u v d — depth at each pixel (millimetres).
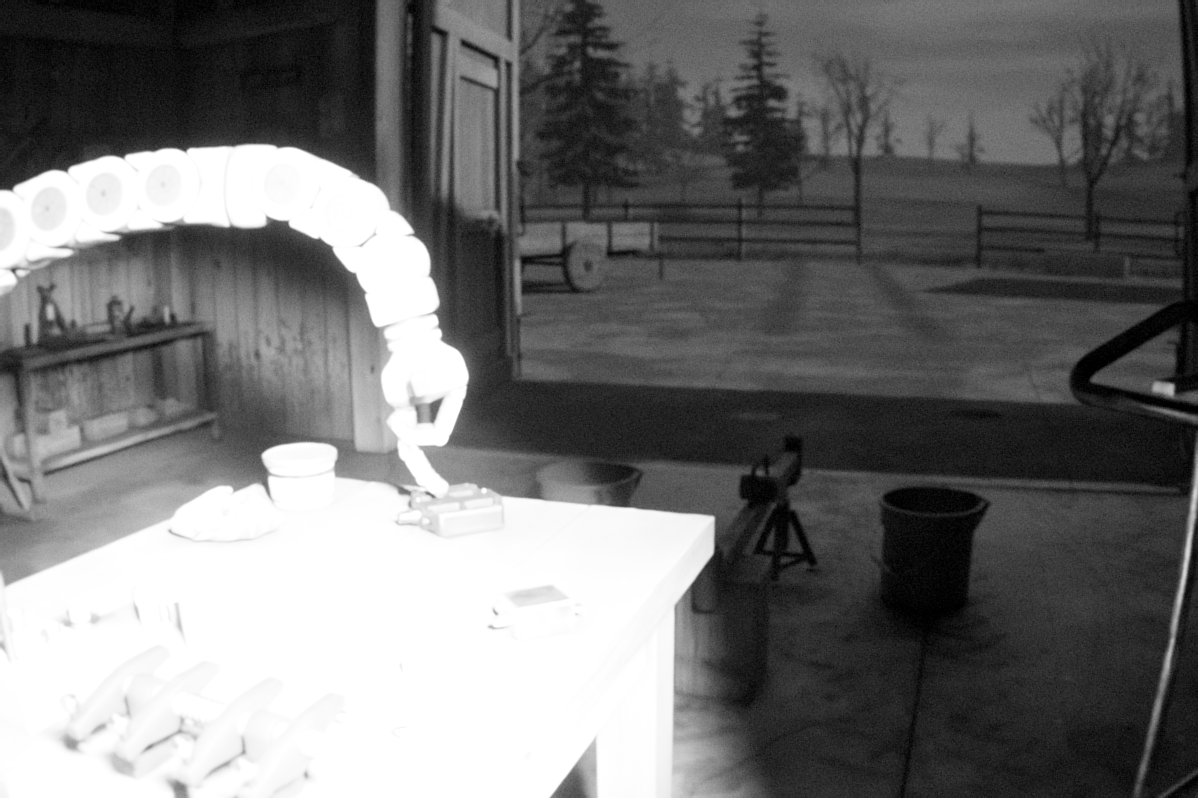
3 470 3855
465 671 740
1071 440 4843
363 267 1052
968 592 2948
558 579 960
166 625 814
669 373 6948
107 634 786
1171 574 2957
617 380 6690
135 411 4561
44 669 617
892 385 6436
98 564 954
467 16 5596
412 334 1079
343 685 727
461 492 1174
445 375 1092
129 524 3584
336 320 4930
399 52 4606
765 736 2158
